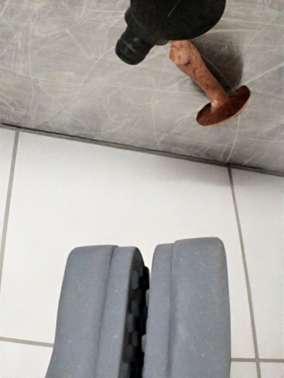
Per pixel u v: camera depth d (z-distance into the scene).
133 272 0.092
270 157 0.413
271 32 0.334
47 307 0.313
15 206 0.354
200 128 0.393
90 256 0.094
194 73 0.336
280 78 0.359
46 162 0.383
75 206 0.364
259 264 0.366
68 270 0.093
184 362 0.074
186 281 0.085
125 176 0.390
